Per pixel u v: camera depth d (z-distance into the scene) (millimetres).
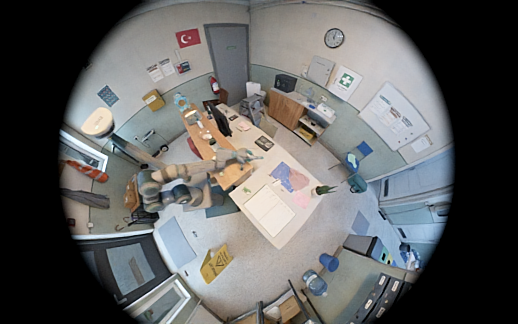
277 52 1265
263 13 658
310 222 1325
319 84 1196
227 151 566
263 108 1800
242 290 799
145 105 1035
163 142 1860
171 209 1336
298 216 750
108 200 487
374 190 1504
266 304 658
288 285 834
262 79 2081
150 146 1614
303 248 1133
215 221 1325
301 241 1190
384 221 1102
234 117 1286
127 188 913
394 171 812
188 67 1114
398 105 428
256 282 881
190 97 1662
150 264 610
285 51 1157
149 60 582
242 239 1219
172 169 327
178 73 1076
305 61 1093
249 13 725
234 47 1308
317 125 1738
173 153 1884
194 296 615
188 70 1159
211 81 1627
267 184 884
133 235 687
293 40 900
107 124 105
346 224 1243
